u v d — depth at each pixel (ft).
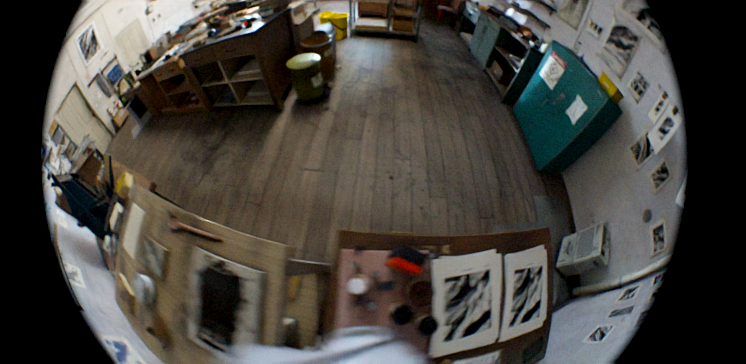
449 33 10.921
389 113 5.896
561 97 3.376
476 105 6.377
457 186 4.548
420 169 4.813
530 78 5.181
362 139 5.304
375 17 11.894
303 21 5.728
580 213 3.272
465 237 1.966
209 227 1.210
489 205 4.233
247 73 4.884
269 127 5.536
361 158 4.964
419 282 1.509
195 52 3.604
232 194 4.266
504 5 6.738
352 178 4.646
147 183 1.670
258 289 0.958
